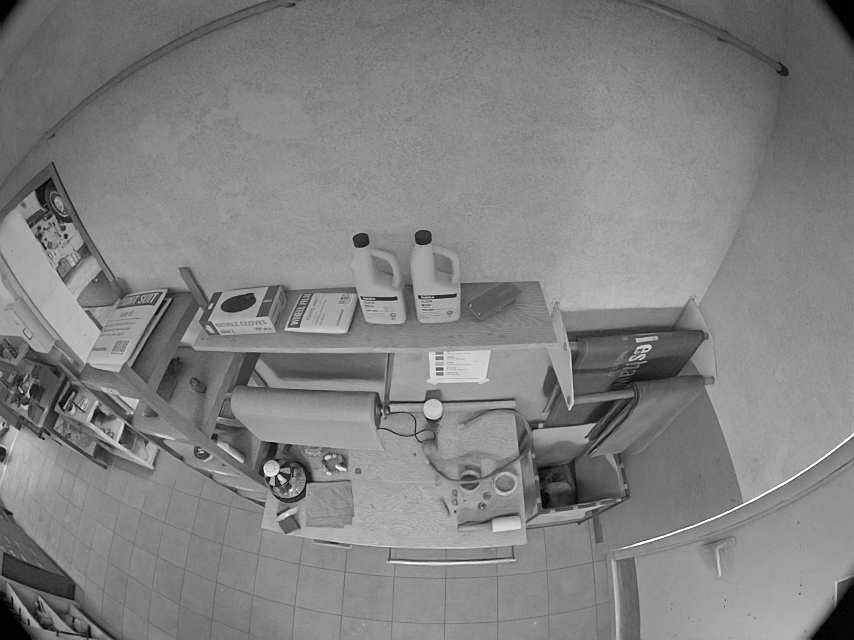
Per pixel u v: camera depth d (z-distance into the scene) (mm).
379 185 714
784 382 512
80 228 734
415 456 1265
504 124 600
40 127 439
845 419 272
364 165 678
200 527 1705
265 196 728
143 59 404
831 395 334
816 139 307
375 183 710
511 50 486
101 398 790
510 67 512
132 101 495
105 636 728
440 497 1139
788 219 479
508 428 1317
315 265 884
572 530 1643
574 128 589
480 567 1562
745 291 689
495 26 454
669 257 806
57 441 1948
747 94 417
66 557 1163
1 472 1453
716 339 835
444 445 1291
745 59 355
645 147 592
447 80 541
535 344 754
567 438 1618
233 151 636
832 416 318
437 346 768
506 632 1244
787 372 505
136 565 1371
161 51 404
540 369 1212
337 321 808
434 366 1204
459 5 428
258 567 1554
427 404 1253
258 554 1620
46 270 1132
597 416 1152
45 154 512
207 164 653
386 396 916
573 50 468
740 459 640
